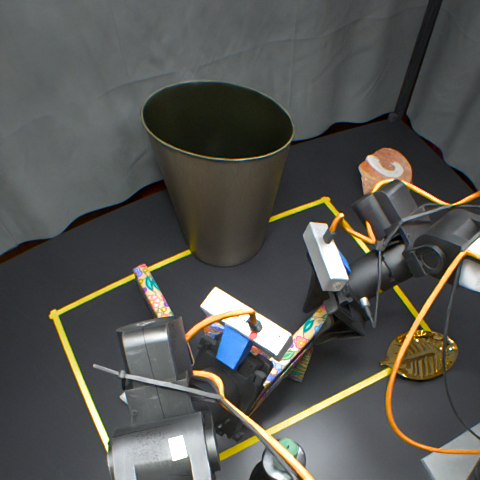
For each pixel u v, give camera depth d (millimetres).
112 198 896
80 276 853
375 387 789
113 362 794
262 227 777
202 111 685
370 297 551
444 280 417
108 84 674
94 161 788
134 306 831
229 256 823
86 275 854
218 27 665
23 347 802
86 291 842
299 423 765
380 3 752
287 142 631
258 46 736
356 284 536
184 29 638
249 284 850
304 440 756
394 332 825
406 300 848
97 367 306
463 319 840
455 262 407
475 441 748
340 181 948
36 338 808
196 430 299
